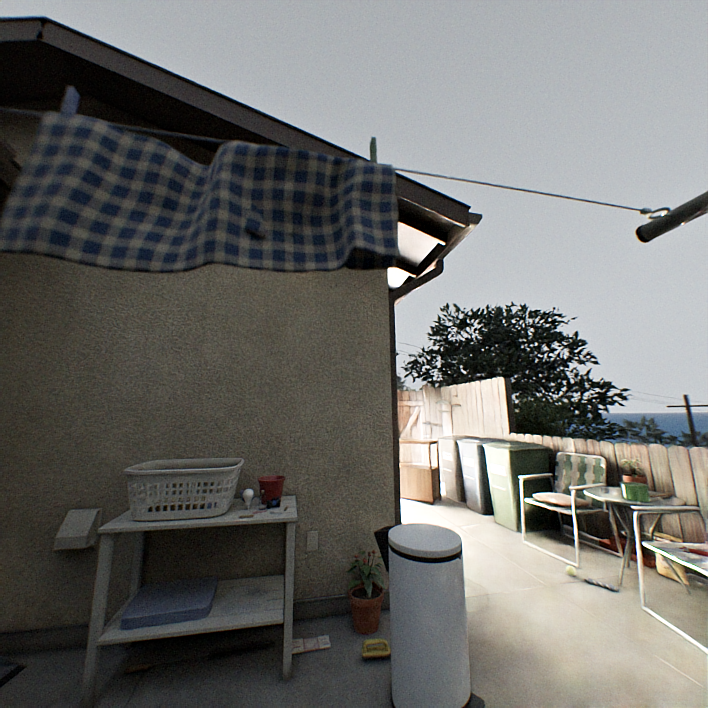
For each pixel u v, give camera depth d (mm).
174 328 2078
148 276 2109
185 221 495
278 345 2195
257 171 498
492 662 1556
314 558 1976
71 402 1875
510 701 1339
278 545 1950
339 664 1551
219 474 1583
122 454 1876
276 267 483
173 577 1807
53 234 411
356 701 1347
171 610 1462
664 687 1390
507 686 1415
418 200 2117
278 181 498
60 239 414
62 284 1991
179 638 1730
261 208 496
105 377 1938
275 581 1819
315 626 1835
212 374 2069
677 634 1726
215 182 472
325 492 2067
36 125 2154
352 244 482
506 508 3419
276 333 2209
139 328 2034
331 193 545
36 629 1631
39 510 1740
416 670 1240
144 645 1673
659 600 2048
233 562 1883
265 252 484
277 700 1352
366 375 2282
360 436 2186
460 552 1368
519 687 1408
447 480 4679
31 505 1737
